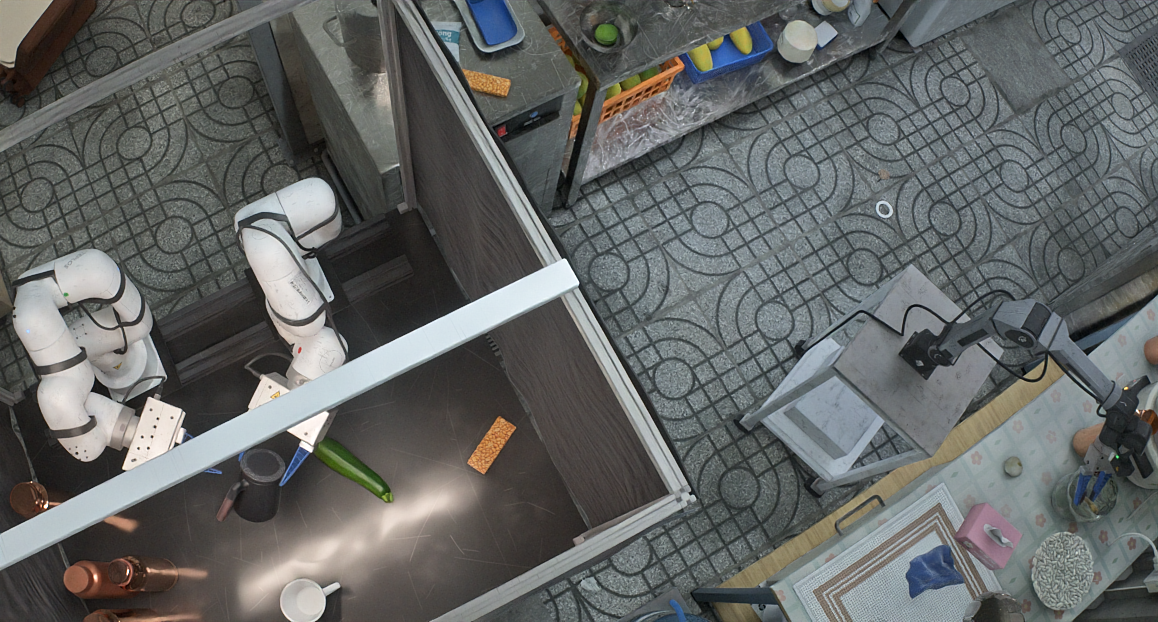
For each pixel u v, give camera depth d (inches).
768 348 112.49
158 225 113.78
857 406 97.79
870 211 118.59
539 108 82.29
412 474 72.63
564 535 71.75
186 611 68.63
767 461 108.42
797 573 73.95
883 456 109.12
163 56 44.79
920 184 120.21
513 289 41.27
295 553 70.42
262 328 73.87
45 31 102.94
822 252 116.53
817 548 79.33
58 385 53.70
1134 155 124.32
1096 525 75.83
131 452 58.15
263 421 39.09
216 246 113.28
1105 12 132.55
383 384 74.61
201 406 73.40
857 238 117.35
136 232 113.40
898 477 100.47
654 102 113.20
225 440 38.78
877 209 118.53
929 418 78.32
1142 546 75.30
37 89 118.98
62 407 53.78
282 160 117.00
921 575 73.26
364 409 73.95
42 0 115.03
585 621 102.29
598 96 89.05
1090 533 75.59
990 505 76.13
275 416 39.18
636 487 50.76
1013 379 112.71
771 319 113.59
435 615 69.56
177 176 115.83
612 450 52.55
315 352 59.15
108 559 69.42
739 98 113.99
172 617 68.42
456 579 70.43
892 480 100.34
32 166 115.55
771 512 106.67
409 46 53.54
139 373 69.11
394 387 74.58
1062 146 123.67
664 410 109.72
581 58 84.83
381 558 70.63
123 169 115.85
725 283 114.68
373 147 78.18
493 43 81.25
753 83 114.75
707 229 116.68
